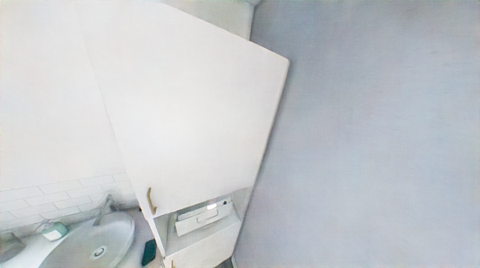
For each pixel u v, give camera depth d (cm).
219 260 105.3
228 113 39.7
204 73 30.6
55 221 61.2
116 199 74.1
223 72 32.9
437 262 18.0
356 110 27.8
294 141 45.5
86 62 29.5
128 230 67.4
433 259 18.4
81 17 17.4
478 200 15.2
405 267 21.1
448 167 17.2
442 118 17.6
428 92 18.7
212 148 42.8
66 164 36.1
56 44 25.9
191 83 30.1
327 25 32.5
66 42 26.5
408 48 20.3
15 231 54.1
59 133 32.4
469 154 15.7
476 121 15.2
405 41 20.5
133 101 25.6
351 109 28.7
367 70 25.6
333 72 32.0
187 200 48.2
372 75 24.9
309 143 39.8
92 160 39.3
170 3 49.2
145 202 38.6
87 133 35.7
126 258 58.2
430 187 18.7
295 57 43.1
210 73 31.3
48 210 57.9
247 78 37.4
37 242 56.1
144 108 27.3
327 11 32.2
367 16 24.9
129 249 61.6
